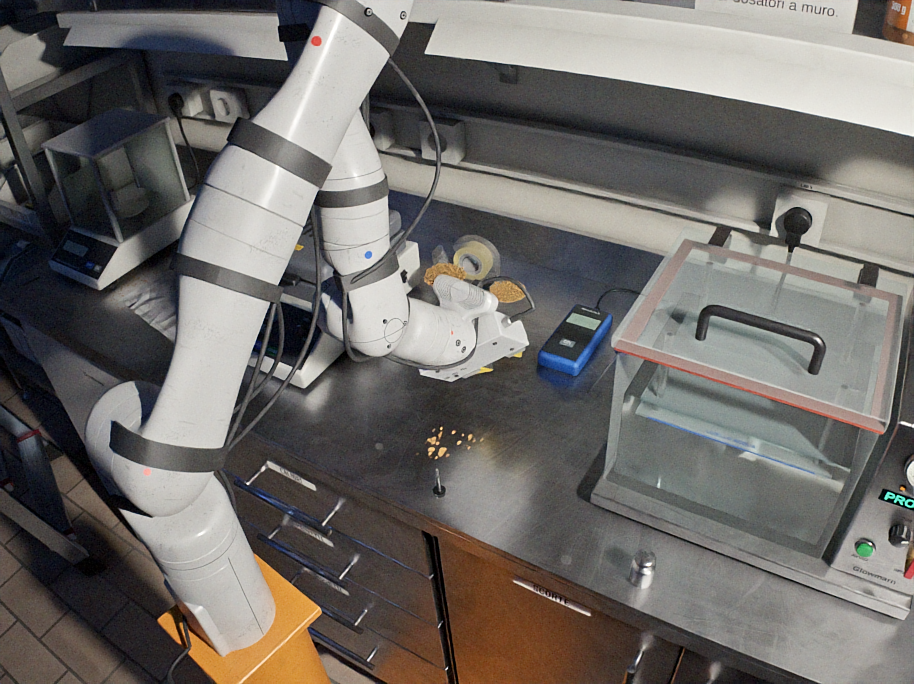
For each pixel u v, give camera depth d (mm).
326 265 1079
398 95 1307
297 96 536
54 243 1568
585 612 875
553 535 873
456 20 711
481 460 978
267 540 1215
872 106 532
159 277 1400
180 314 544
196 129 1680
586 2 664
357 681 1630
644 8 640
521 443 998
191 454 560
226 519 653
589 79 1093
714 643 746
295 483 1106
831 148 951
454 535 901
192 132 1695
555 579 838
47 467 2019
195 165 1667
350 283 677
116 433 548
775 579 797
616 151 1129
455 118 1235
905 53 530
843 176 964
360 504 1026
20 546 1966
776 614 761
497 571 930
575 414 1035
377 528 1043
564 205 1257
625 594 801
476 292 854
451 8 707
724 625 758
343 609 1329
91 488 2145
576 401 1056
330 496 1065
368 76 572
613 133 1126
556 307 1240
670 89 1033
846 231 995
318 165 562
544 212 1288
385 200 674
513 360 1137
